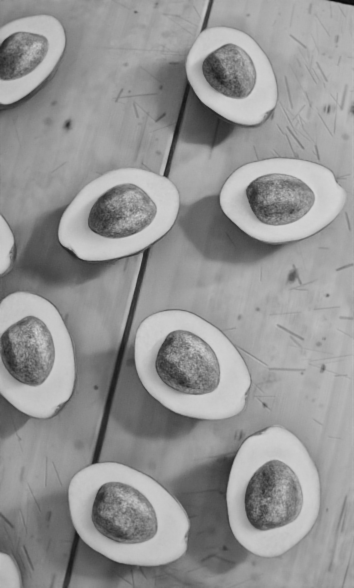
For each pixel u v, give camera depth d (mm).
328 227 630
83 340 619
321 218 597
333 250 626
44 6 686
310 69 661
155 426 603
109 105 661
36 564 583
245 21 674
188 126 654
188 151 649
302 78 659
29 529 589
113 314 623
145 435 602
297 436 596
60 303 626
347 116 650
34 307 591
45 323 588
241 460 561
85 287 628
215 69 614
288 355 610
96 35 677
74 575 580
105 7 683
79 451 601
